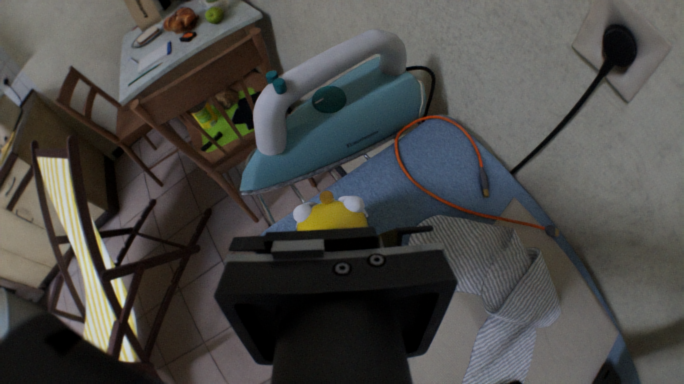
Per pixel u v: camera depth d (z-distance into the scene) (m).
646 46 0.073
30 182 0.661
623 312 0.191
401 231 0.119
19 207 0.647
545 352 0.195
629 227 0.168
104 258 0.673
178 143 0.618
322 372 0.066
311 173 0.334
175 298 1.080
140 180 1.410
